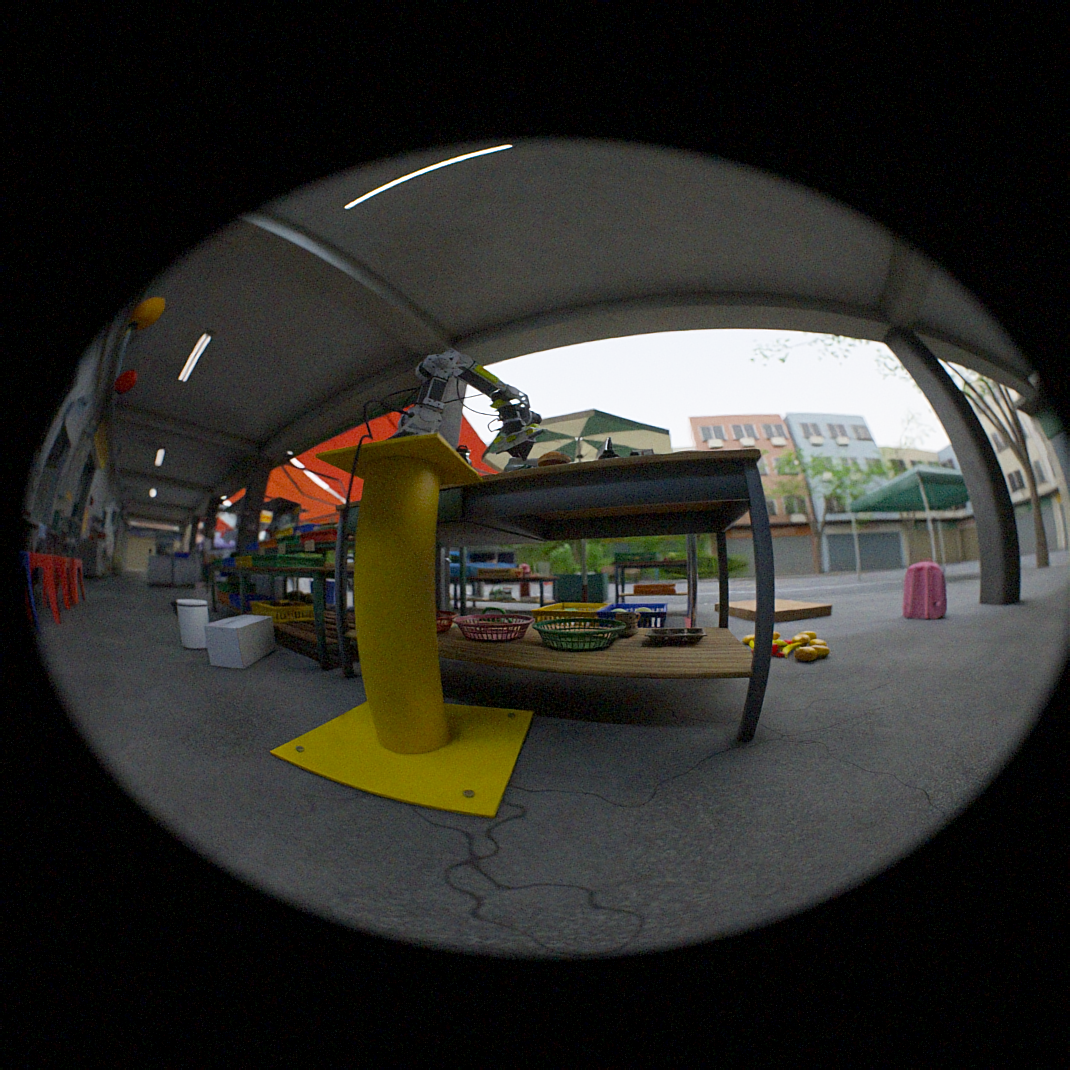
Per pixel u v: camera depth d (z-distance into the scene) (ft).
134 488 12.120
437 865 0.479
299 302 4.077
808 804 0.640
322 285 3.370
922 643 2.304
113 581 6.108
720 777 1.164
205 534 17.427
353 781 1.023
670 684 3.011
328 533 4.888
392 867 0.392
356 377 9.079
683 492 1.971
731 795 0.952
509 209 2.225
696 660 2.081
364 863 0.364
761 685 1.601
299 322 5.006
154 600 4.924
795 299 4.085
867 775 0.643
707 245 3.046
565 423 9.010
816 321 4.345
